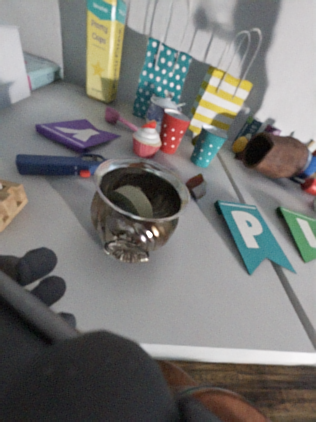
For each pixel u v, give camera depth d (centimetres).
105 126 44.9
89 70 50.8
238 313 20.4
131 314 16.8
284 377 83.6
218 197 37.9
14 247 17.6
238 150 62.5
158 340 16.0
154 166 19.7
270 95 65.4
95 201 16.0
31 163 23.8
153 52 47.5
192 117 61.3
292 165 49.0
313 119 71.3
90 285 17.4
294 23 52.2
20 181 23.7
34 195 22.8
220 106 54.6
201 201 34.6
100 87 53.3
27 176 24.7
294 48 56.2
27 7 50.4
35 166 24.2
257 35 54.1
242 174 52.1
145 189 22.8
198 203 33.8
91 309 16.0
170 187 19.5
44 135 32.6
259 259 27.5
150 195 23.2
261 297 23.0
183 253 24.0
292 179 62.8
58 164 25.5
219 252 26.3
